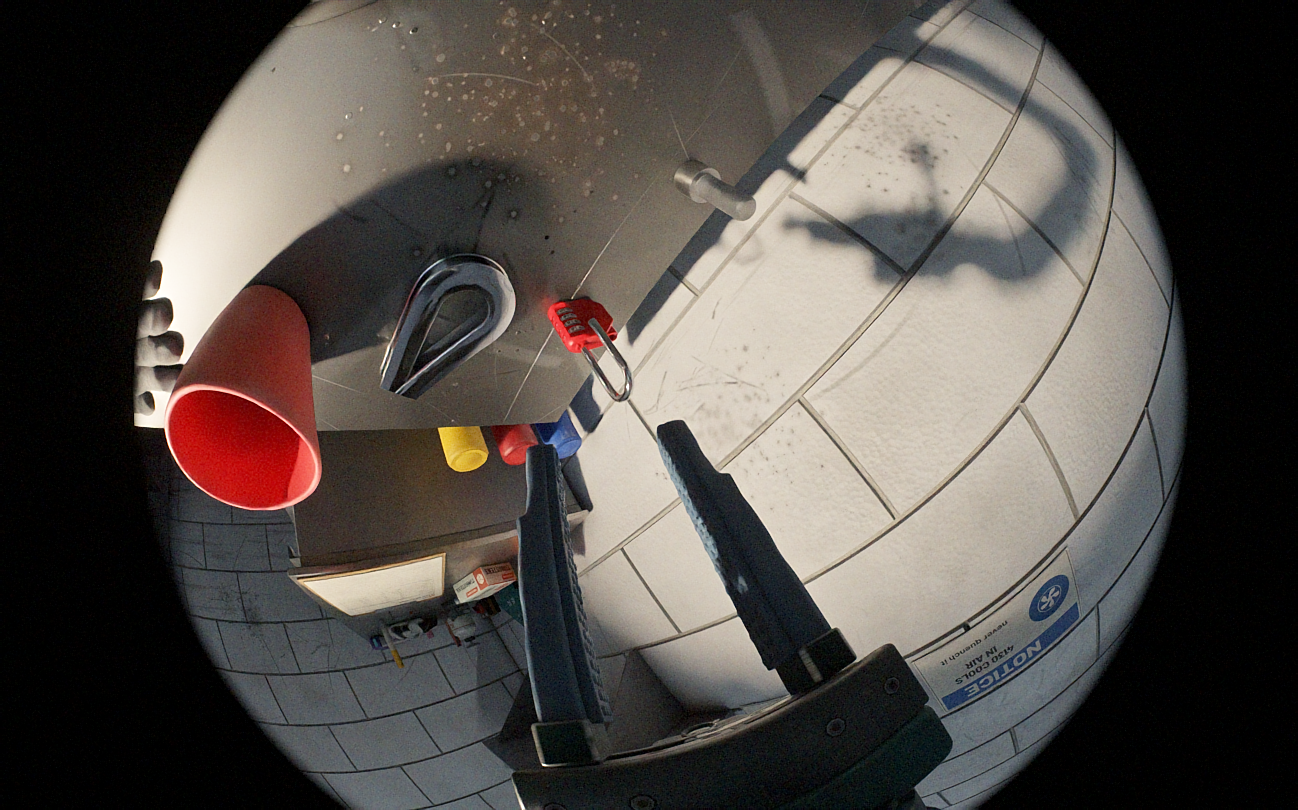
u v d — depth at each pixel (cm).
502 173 14.3
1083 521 11.3
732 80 15.5
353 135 6.9
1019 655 11.9
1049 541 14.9
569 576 7.3
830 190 33.3
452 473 45.3
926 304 27.4
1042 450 17.8
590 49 10.4
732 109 17.8
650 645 50.3
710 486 10.0
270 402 6.1
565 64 10.6
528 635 5.7
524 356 27.1
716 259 43.6
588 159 16.6
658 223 24.1
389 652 59.2
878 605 28.5
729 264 42.4
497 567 49.7
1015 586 17.0
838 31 12.4
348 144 7.0
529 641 5.6
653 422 49.8
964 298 24.4
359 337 15.3
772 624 6.1
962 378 25.1
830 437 34.8
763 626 6.3
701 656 43.0
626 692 42.3
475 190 14.2
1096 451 11.4
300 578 16.3
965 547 23.0
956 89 17.4
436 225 14.2
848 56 15.2
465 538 39.2
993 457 22.2
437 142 10.5
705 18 10.4
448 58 7.0
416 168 10.9
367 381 17.8
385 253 13.1
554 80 11.2
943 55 15.6
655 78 13.6
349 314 13.7
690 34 11.4
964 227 23.2
